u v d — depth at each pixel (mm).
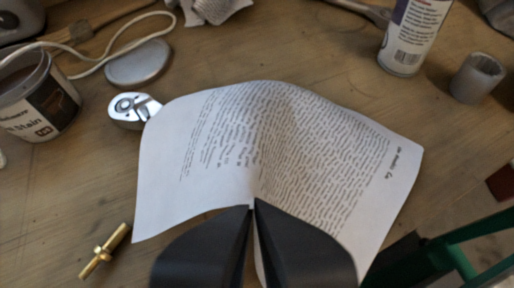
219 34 383
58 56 372
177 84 325
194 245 72
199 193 140
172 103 244
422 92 309
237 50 360
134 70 332
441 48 359
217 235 81
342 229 214
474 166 248
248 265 203
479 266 920
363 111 294
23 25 365
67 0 479
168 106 243
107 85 329
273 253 79
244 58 350
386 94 308
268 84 250
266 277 98
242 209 113
